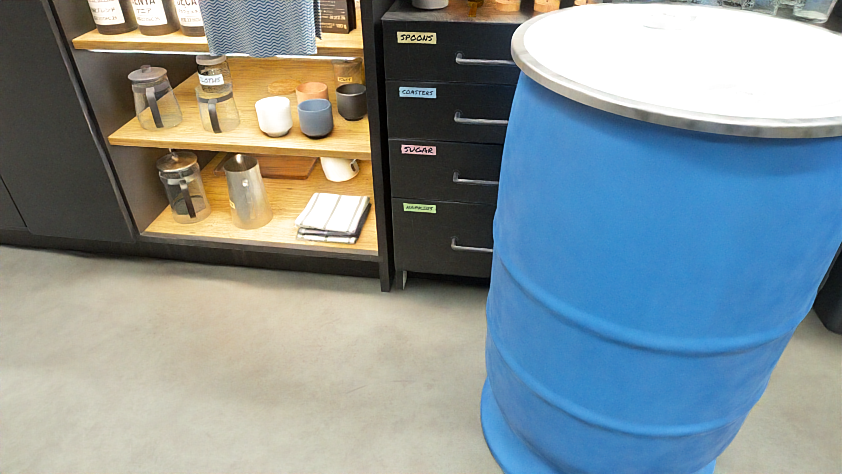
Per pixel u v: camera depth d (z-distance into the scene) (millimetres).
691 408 738
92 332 1339
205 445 1086
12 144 1323
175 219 1503
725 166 543
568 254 674
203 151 1743
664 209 580
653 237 599
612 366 719
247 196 1387
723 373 700
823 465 1030
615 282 649
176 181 1421
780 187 548
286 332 1333
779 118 508
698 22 808
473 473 1033
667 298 632
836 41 720
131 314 1389
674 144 549
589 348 723
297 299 1428
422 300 1419
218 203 1582
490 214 1250
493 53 1037
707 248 587
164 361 1263
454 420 1127
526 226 724
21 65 1190
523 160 703
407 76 1089
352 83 1360
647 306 647
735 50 688
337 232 1414
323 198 1523
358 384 1205
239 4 1007
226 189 1645
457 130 1141
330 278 1494
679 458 813
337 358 1265
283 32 1041
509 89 1073
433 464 1049
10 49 1171
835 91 589
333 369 1239
